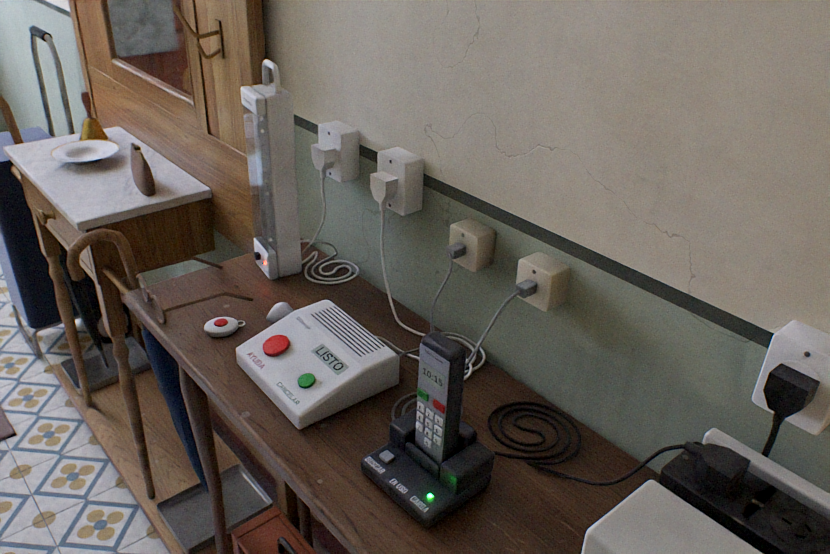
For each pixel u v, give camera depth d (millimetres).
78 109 2199
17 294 2163
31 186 1627
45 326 2203
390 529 723
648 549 555
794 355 617
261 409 877
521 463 809
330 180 1184
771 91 598
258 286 1134
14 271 2089
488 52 829
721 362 714
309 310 980
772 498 605
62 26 2068
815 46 562
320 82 1119
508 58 808
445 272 1019
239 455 1915
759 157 623
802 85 578
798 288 631
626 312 788
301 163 1241
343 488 769
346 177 1098
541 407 895
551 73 768
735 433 727
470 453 750
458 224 922
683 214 697
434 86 918
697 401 751
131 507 1751
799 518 587
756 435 709
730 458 614
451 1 850
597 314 821
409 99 964
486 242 906
